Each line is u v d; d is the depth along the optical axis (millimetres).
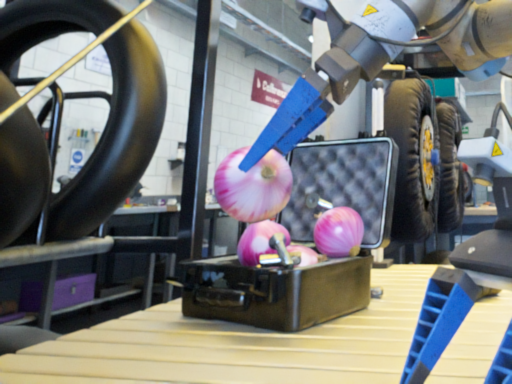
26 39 1297
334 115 1781
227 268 649
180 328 618
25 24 1199
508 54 557
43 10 1186
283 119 463
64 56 4500
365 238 771
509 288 382
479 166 394
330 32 534
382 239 753
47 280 3539
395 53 540
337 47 505
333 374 455
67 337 585
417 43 515
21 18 1198
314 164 881
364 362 487
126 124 1044
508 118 410
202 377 452
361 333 587
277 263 647
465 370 462
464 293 406
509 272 379
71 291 3807
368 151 837
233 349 532
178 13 6086
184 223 1112
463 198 2779
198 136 1150
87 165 1043
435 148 2202
